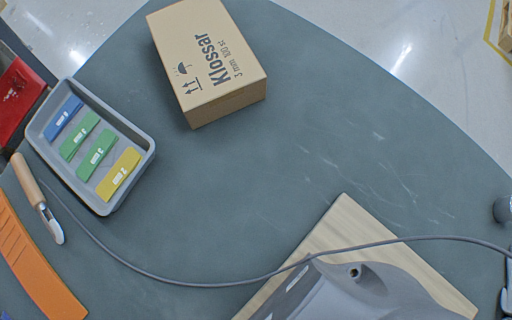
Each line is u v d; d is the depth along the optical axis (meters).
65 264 0.369
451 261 0.366
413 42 1.483
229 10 0.483
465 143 0.416
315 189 0.400
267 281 0.361
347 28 1.497
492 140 1.324
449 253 0.370
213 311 0.356
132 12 1.548
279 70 0.448
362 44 1.469
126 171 0.399
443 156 0.410
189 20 0.404
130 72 0.451
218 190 0.400
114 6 1.570
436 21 1.540
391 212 0.389
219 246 0.380
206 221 0.389
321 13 1.525
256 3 0.487
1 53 0.985
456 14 1.571
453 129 0.423
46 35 1.538
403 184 0.400
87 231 0.378
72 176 0.394
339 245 0.364
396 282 0.282
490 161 0.407
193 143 0.418
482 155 0.410
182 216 0.391
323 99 0.435
